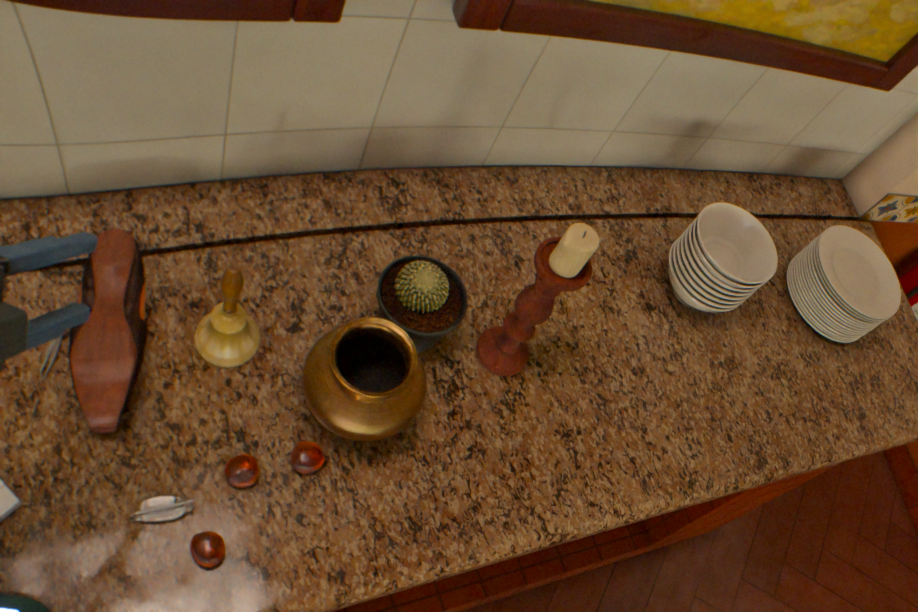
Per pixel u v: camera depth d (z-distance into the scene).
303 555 0.855
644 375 1.204
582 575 2.052
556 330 1.141
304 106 0.867
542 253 0.892
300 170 0.979
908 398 1.545
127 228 0.827
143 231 0.838
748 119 1.314
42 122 0.688
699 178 1.415
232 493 0.828
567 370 1.130
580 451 1.102
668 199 1.353
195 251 0.874
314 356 0.842
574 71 1.026
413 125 0.999
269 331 0.903
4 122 0.668
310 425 0.902
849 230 1.432
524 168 1.200
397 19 0.800
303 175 0.984
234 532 0.817
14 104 0.656
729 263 1.240
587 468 1.100
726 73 1.159
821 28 1.085
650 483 1.150
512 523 1.013
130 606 0.730
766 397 1.330
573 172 1.253
